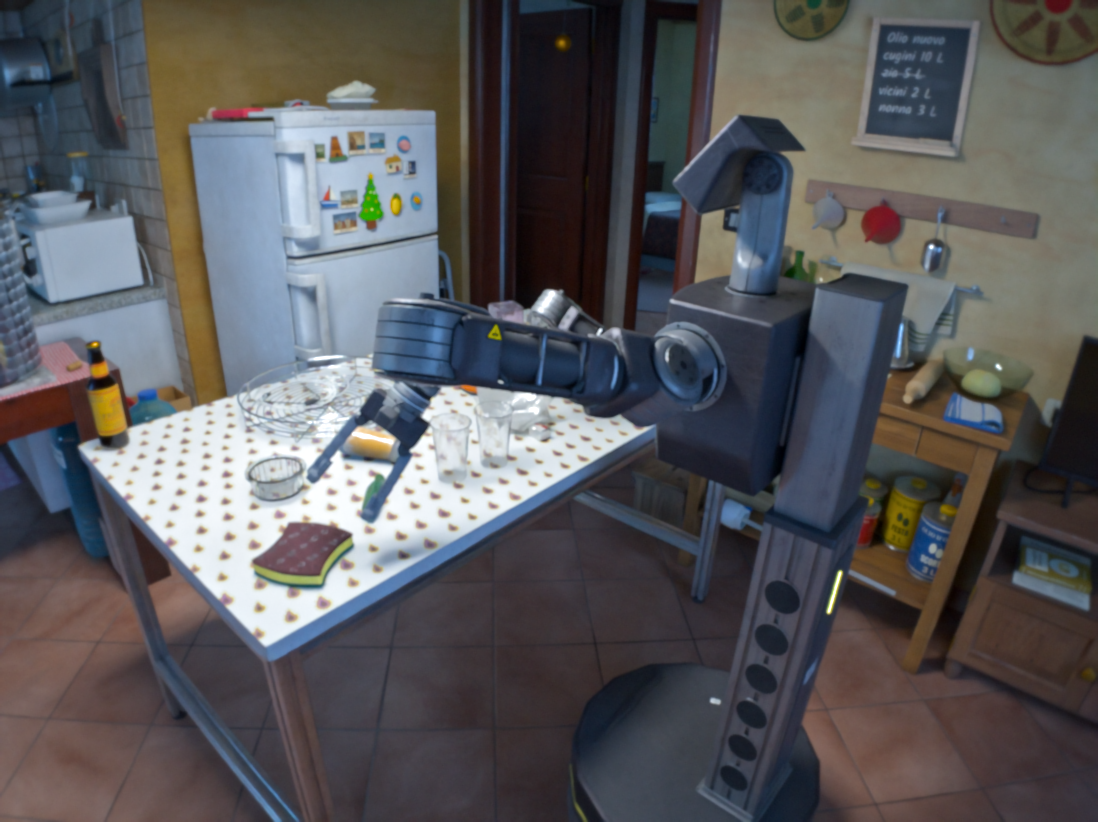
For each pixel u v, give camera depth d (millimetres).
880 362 885
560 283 4572
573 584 2266
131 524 2056
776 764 1183
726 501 2162
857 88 1892
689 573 2334
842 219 2034
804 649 1021
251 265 2045
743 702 1136
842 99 1932
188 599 2110
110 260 2230
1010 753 1617
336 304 2035
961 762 1602
